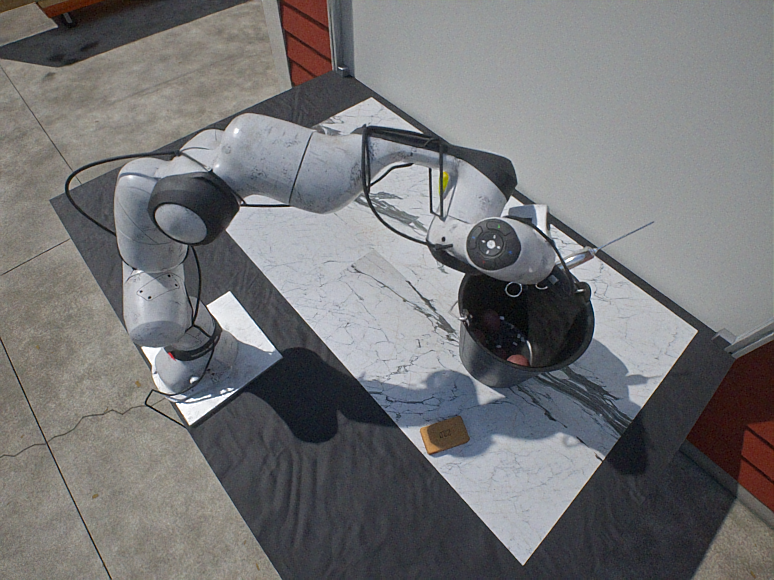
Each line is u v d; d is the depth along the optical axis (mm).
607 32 956
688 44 850
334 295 1206
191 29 3481
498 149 1427
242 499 913
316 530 886
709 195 990
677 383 1095
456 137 1551
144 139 2689
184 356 946
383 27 1506
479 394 1060
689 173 997
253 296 1198
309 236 1322
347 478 945
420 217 1381
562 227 1383
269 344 1103
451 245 580
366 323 1160
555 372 1099
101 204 1372
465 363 1065
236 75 3118
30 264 2129
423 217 1382
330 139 544
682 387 1089
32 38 3357
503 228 519
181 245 686
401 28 1443
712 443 1571
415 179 1479
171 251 672
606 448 996
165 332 731
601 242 1319
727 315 1127
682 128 952
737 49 793
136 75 3087
